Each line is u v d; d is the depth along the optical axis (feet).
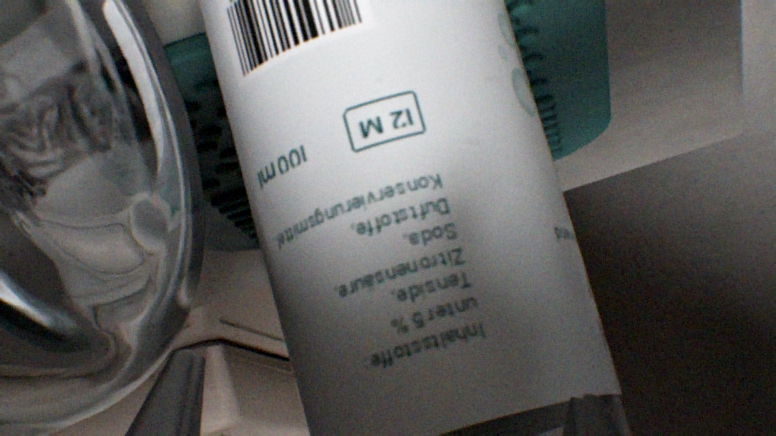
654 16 1.118
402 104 0.674
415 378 0.651
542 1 0.989
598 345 0.685
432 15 0.689
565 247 0.691
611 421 0.481
